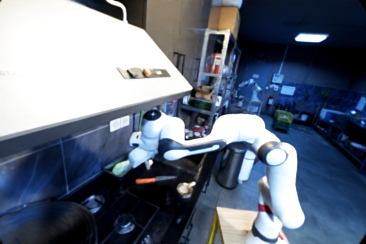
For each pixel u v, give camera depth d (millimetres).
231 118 616
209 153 1455
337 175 3020
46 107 184
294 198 681
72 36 293
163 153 560
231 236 908
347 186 2729
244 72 6776
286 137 4589
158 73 450
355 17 2772
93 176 981
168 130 600
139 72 378
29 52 212
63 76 226
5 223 532
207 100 1845
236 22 1623
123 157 1150
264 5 2883
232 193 2219
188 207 875
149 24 615
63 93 209
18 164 617
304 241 1699
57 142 730
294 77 6113
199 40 1147
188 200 847
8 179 599
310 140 4615
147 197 904
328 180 2825
